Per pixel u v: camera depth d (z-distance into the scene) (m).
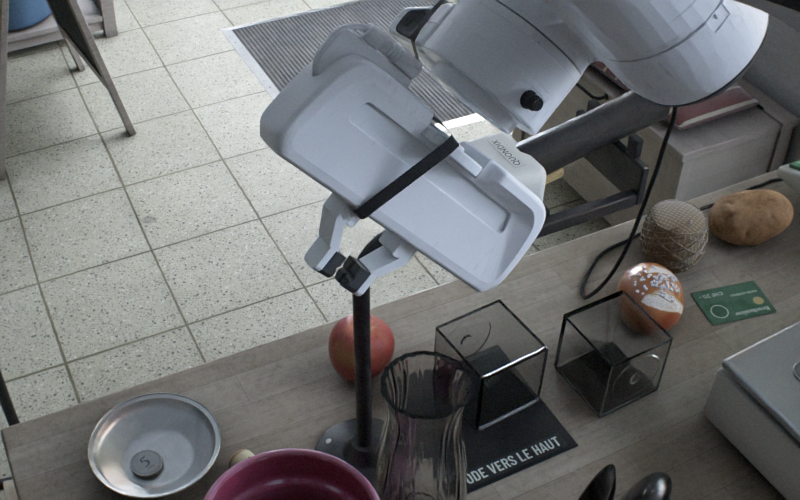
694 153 2.149
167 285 2.430
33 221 2.610
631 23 0.482
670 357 1.025
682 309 1.051
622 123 0.779
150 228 2.599
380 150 0.574
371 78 0.551
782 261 1.148
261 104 3.077
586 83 2.393
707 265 1.140
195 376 0.990
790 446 0.842
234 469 0.749
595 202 0.779
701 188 2.269
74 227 2.594
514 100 0.569
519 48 0.563
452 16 0.588
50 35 3.303
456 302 1.084
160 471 0.896
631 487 0.807
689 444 0.935
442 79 0.587
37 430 0.928
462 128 2.996
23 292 2.394
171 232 2.588
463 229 0.626
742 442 0.902
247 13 3.552
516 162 0.747
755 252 1.160
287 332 2.317
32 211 2.643
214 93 3.123
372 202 0.584
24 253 2.508
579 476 0.905
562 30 0.562
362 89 0.551
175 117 3.012
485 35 0.566
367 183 0.580
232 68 3.245
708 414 0.938
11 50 3.264
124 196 2.703
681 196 2.235
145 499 0.872
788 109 2.324
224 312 2.362
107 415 0.918
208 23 3.489
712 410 0.931
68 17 2.808
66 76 3.197
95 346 2.262
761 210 1.125
